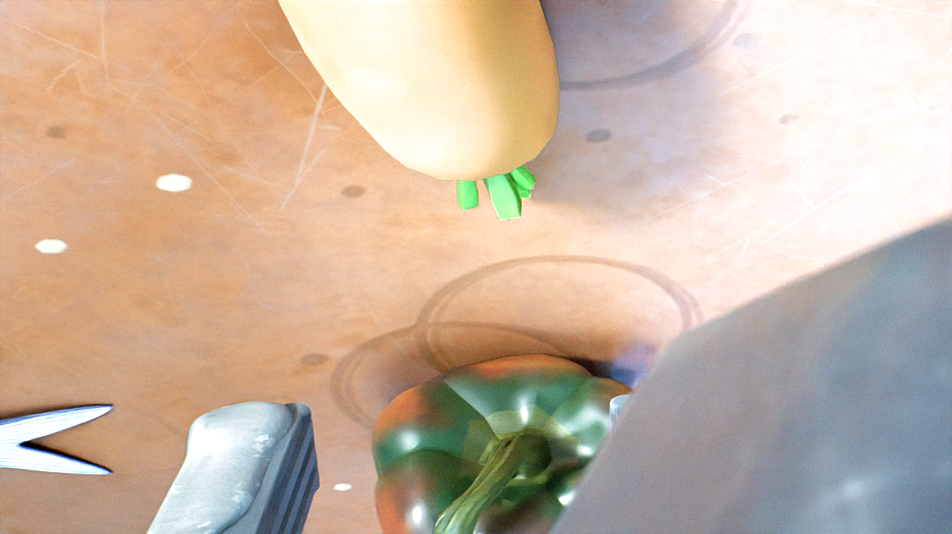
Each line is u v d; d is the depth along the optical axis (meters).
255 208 0.304
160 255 0.311
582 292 0.349
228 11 0.259
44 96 0.268
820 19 0.286
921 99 0.312
